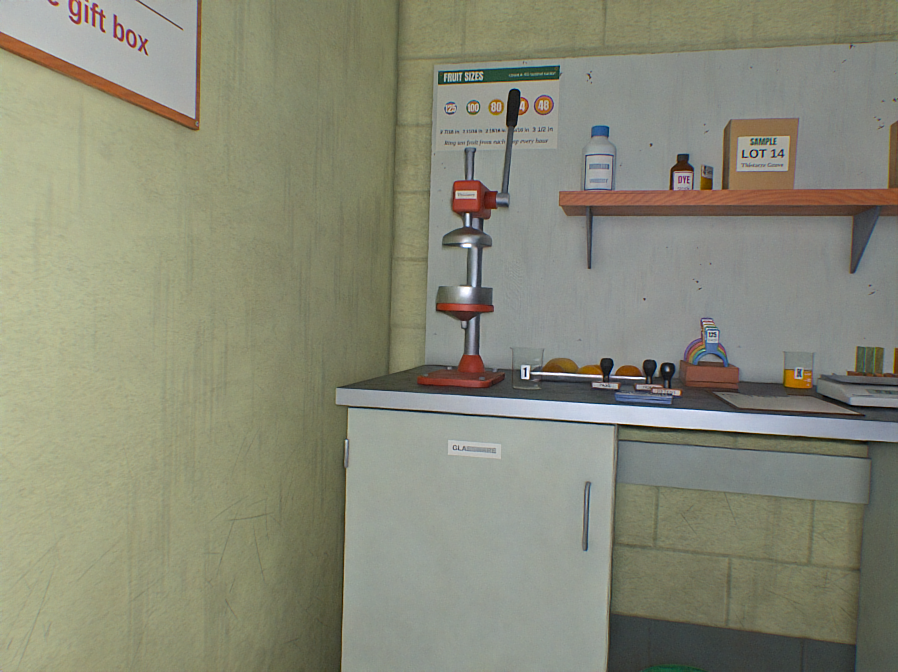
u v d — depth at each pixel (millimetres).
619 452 2004
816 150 1895
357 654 1530
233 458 1351
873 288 1873
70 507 955
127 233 1041
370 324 2044
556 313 2071
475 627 1467
